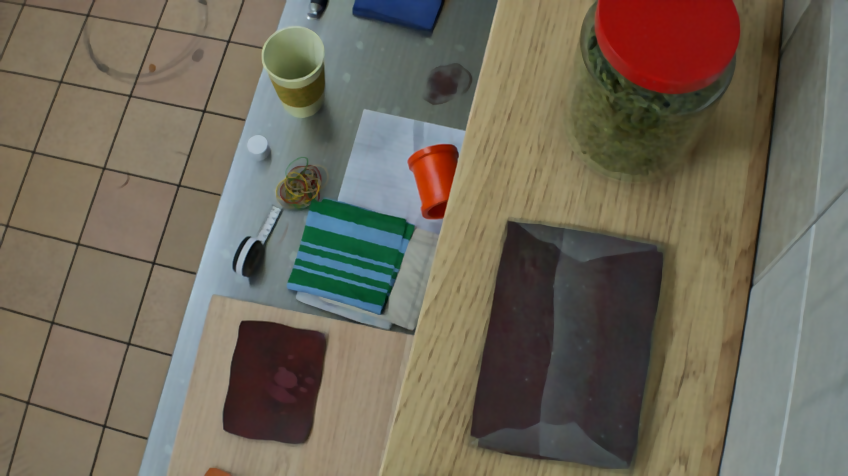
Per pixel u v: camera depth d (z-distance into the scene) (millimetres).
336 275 1580
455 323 767
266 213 1624
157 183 2586
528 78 827
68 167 2600
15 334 2467
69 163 2603
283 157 1652
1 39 2718
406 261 1591
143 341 2464
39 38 2716
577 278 767
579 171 803
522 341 753
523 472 734
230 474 1473
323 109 1677
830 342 555
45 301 2493
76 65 2689
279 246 1608
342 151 1655
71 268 2519
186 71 2680
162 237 2546
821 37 709
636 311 759
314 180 1632
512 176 802
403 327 1563
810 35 743
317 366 1526
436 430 744
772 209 764
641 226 790
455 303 772
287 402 1510
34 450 2381
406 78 1693
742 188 799
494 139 811
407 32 1719
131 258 2530
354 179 1640
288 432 1494
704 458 736
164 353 2459
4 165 2603
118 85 2669
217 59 2690
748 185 800
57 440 2389
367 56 1706
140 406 2416
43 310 2486
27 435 2392
